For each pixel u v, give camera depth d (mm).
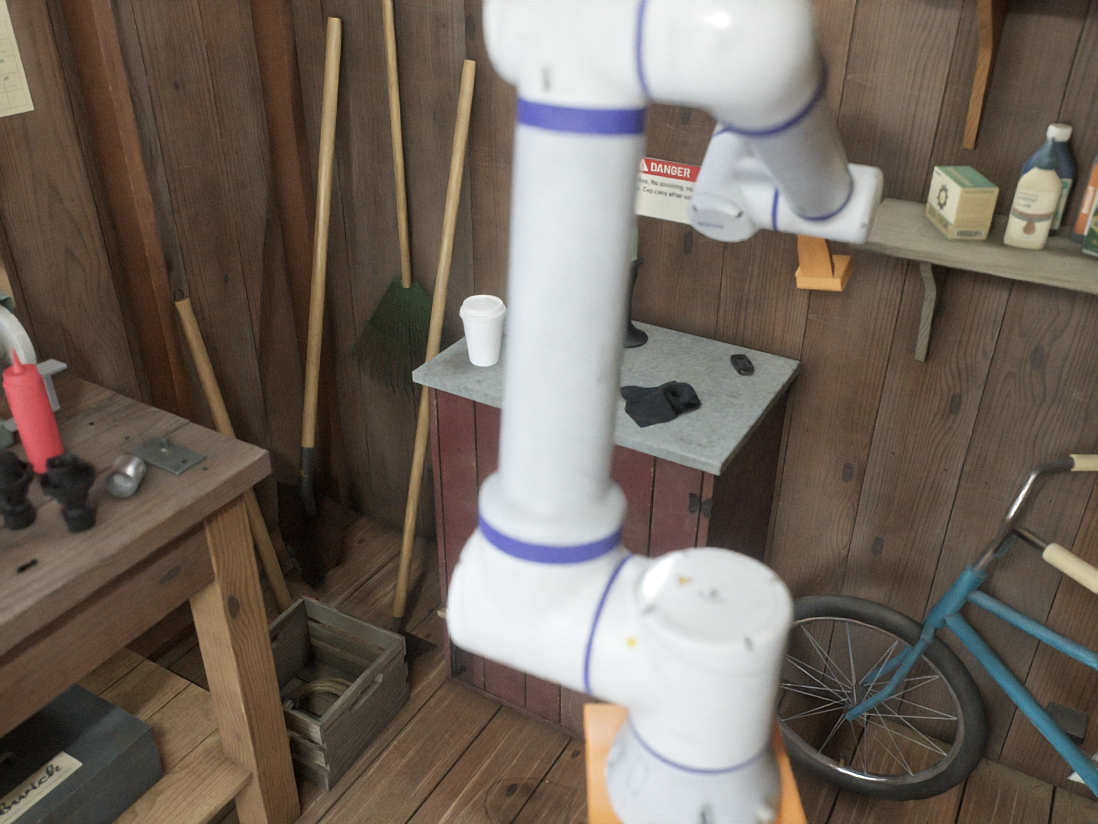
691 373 1957
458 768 2177
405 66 2184
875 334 1907
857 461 2048
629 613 1002
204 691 2076
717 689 959
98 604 1448
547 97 848
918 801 2117
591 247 893
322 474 2925
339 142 2377
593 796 1127
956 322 1818
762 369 1974
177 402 2287
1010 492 1911
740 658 940
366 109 2292
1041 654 2031
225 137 2317
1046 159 1496
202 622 1741
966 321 1808
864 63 1703
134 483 1501
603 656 1005
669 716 998
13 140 1881
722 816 1043
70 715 1851
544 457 978
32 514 1447
